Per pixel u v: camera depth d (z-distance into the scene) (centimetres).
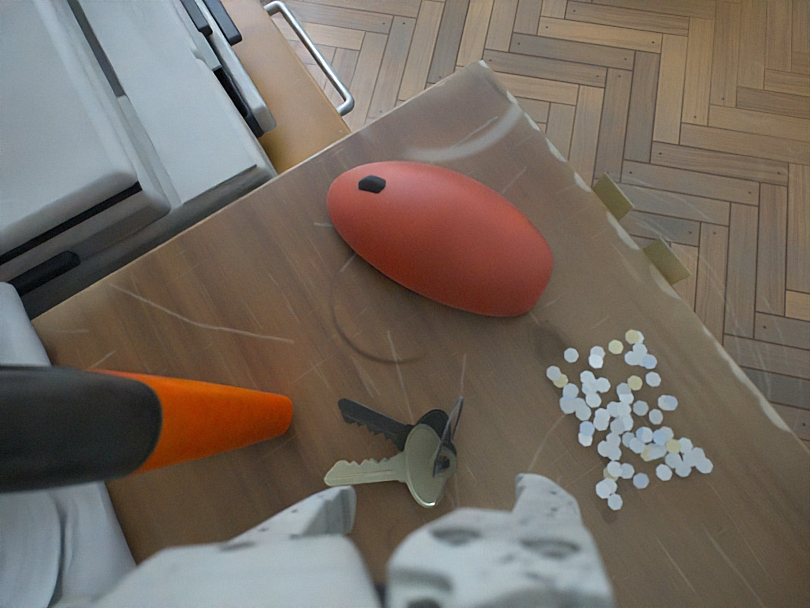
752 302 91.3
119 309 17.8
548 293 17.3
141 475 16.3
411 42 108.8
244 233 18.3
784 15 107.1
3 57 20.1
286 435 16.4
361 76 107.0
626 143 100.6
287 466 16.2
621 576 15.0
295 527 8.4
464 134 19.1
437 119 19.3
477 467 15.9
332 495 10.3
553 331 17.0
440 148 19.0
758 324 90.2
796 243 93.9
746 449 15.8
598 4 109.6
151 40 24.9
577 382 16.5
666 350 16.7
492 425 16.3
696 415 16.1
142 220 21.4
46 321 17.7
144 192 20.4
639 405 16.1
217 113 23.7
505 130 19.0
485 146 18.9
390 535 15.5
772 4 107.9
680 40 106.4
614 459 15.7
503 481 15.8
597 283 17.4
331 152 19.1
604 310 17.1
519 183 18.5
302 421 16.5
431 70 106.8
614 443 15.8
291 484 16.0
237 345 17.3
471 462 16.0
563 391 16.3
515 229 15.0
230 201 23.8
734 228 95.1
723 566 15.0
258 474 16.1
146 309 17.7
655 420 15.9
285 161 34.8
